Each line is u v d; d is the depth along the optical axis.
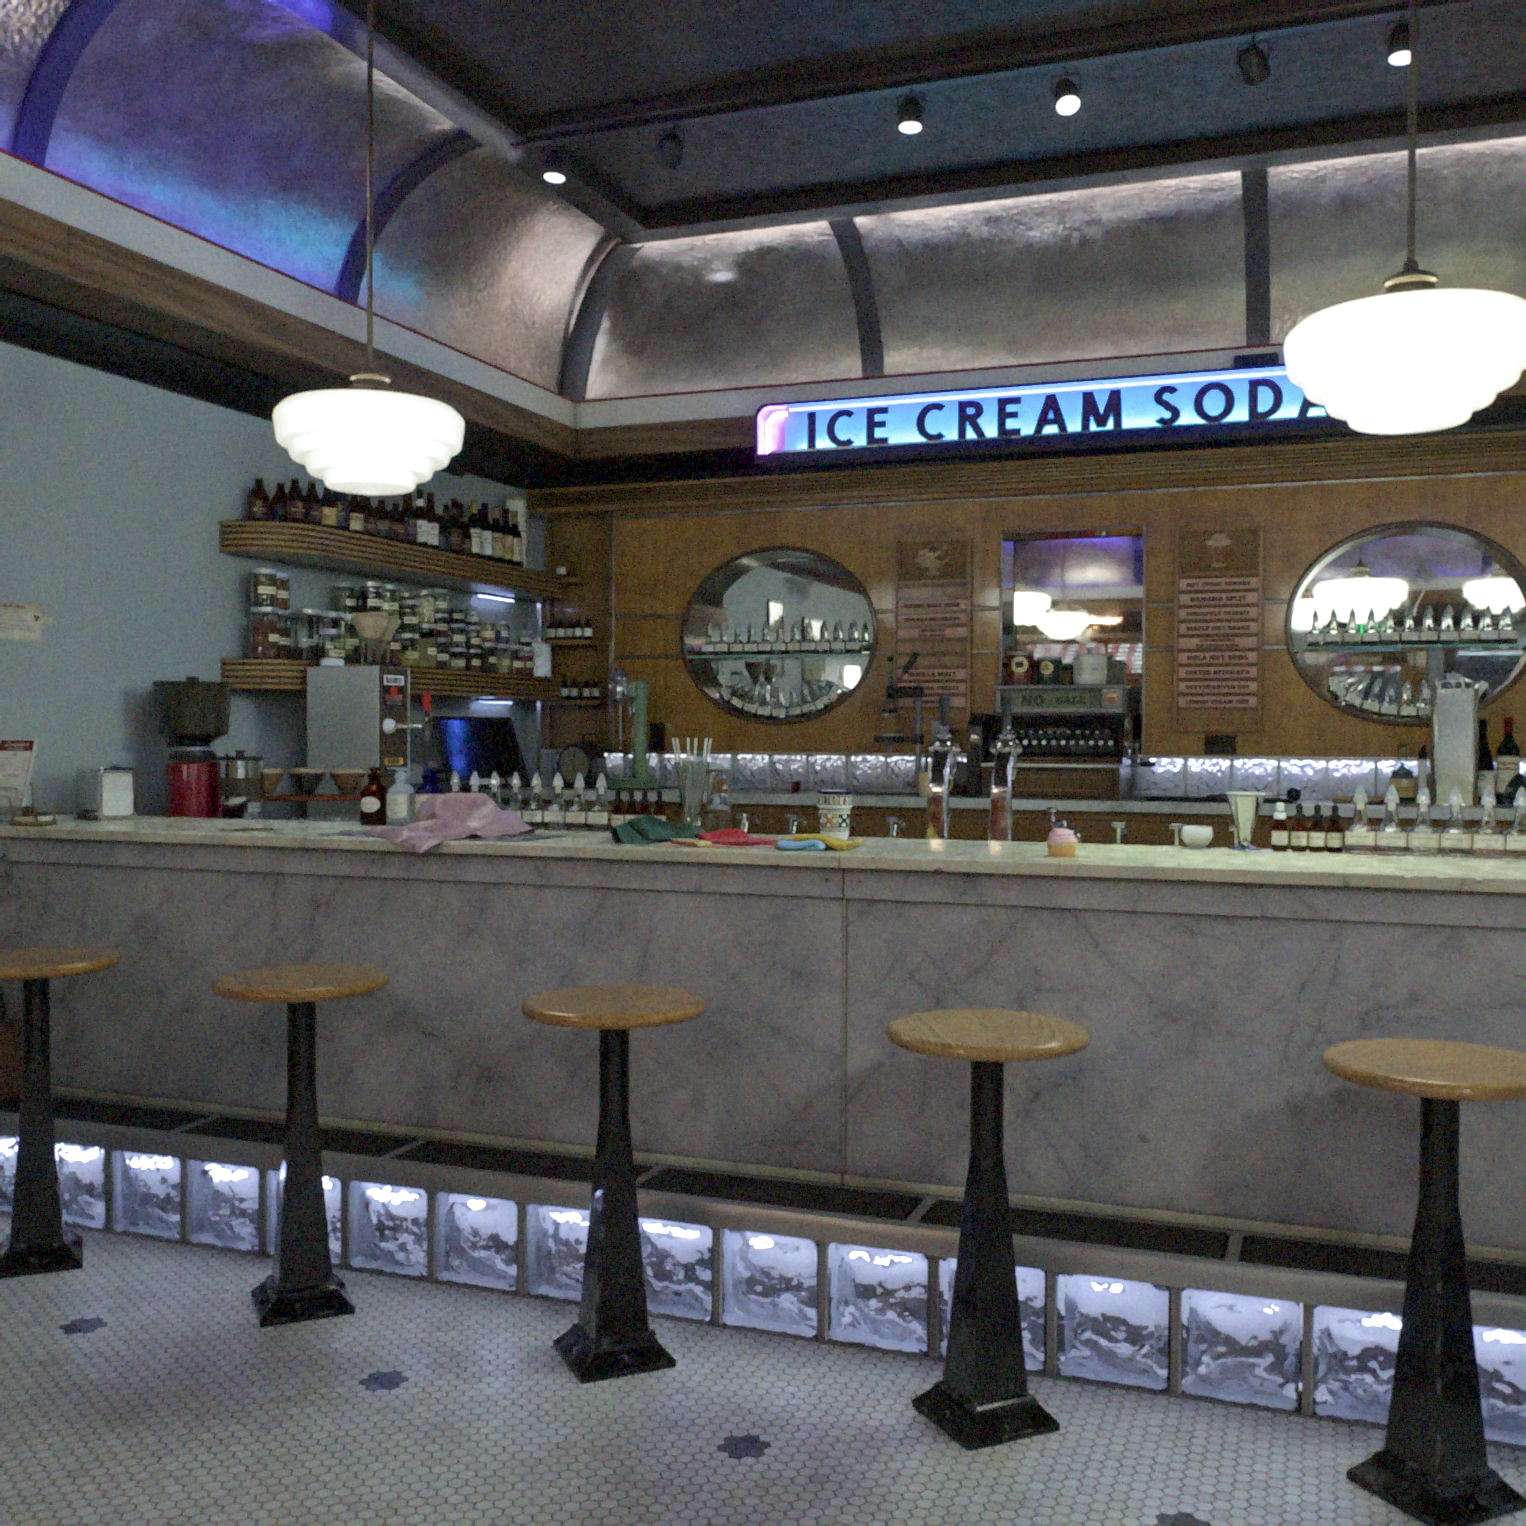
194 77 4.071
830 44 4.201
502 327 5.869
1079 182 5.077
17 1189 3.352
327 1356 2.899
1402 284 2.950
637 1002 2.855
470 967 3.476
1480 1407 2.366
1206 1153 2.906
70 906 3.892
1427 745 5.151
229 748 5.003
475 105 4.473
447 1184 3.256
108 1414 2.650
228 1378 2.799
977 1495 2.381
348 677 4.916
